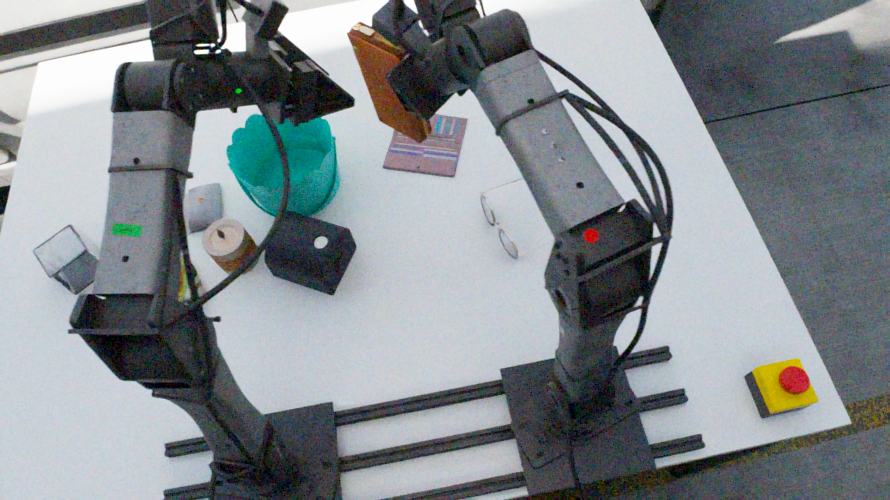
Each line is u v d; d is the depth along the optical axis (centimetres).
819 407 87.2
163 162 51.7
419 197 110.0
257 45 63.5
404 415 91.0
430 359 95.0
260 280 103.9
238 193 113.2
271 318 100.3
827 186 194.4
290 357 96.7
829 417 86.4
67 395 96.0
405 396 92.4
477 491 83.2
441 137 115.9
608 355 68.2
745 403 88.3
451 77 63.2
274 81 65.6
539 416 86.0
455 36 55.5
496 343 95.5
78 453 91.3
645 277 53.3
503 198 108.6
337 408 92.2
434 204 109.0
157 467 89.6
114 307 50.3
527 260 102.3
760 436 85.9
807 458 155.0
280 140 60.0
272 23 62.0
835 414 86.5
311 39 132.2
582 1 132.3
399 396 92.5
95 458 90.8
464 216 107.3
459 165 112.8
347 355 96.2
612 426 85.6
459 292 100.3
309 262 94.6
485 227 106.0
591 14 130.1
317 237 96.0
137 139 51.9
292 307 101.0
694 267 99.5
